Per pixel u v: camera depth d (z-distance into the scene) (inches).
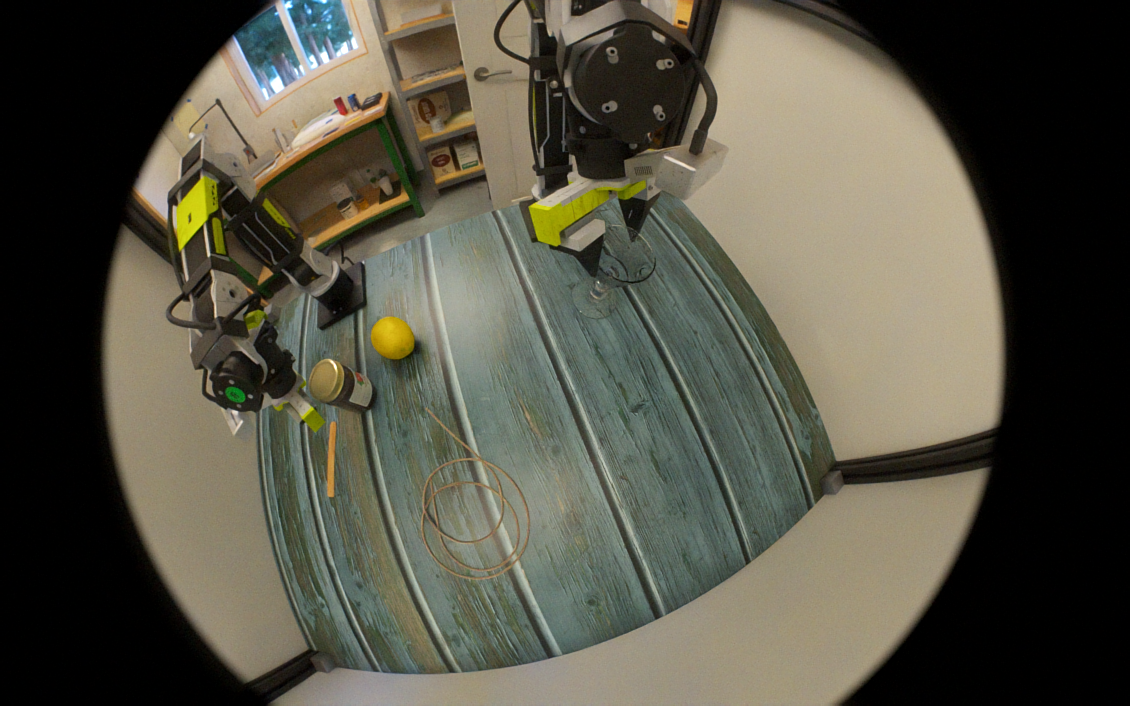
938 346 5.72
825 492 13.76
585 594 12.92
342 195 59.30
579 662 10.00
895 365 9.07
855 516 9.17
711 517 14.41
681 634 9.55
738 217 19.20
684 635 9.36
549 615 12.36
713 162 5.73
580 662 9.98
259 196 9.21
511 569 13.60
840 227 10.66
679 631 9.88
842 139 7.46
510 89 32.70
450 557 13.77
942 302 5.04
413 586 12.78
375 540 13.84
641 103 4.31
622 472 15.84
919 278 6.26
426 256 22.44
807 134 9.53
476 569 13.42
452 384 18.05
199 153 3.91
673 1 19.60
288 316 20.70
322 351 19.11
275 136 32.71
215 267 5.86
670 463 15.93
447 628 11.70
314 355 18.98
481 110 34.51
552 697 7.34
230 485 11.11
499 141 41.36
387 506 14.83
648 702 5.53
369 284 21.54
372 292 21.18
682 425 16.82
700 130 4.88
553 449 16.46
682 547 13.80
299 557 12.47
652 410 17.25
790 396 17.23
